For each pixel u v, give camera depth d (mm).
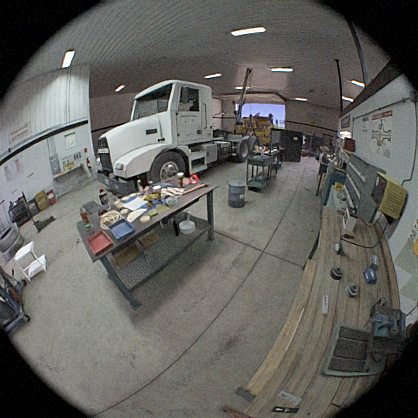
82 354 725
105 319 1204
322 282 680
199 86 3400
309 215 2875
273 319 1280
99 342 939
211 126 4351
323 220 1182
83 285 1530
